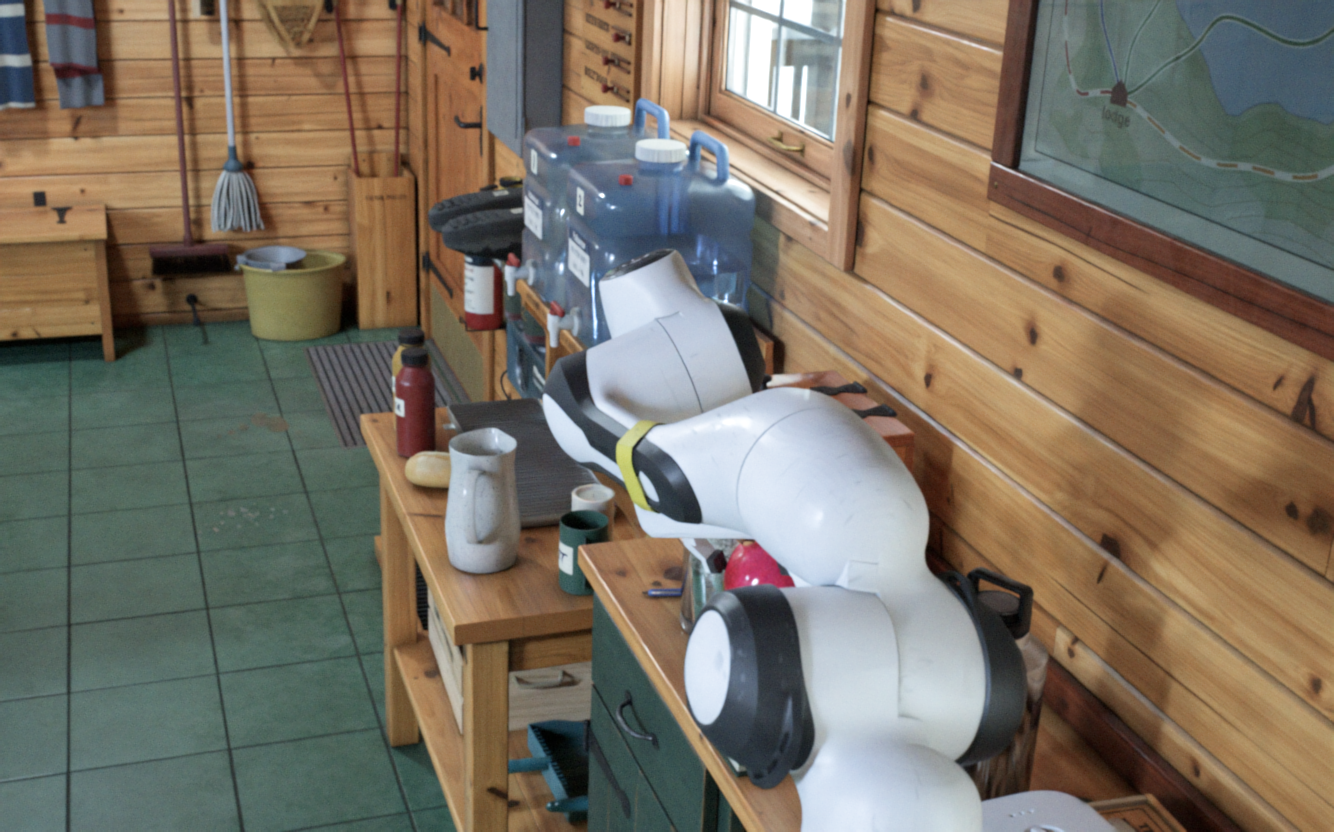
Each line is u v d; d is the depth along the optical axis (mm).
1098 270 1805
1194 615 1693
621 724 2095
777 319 2702
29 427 4870
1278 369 1536
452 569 2531
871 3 2258
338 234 5913
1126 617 1810
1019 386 1988
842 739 931
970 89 2038
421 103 5461
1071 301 1872
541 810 2748
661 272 1341
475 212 3617
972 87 2033
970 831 904
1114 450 1806
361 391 5261
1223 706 1659
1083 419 1859
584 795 2712
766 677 927
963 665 974
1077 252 1841
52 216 5409
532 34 3769
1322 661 1513
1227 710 1654
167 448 4760
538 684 2925
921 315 2216
